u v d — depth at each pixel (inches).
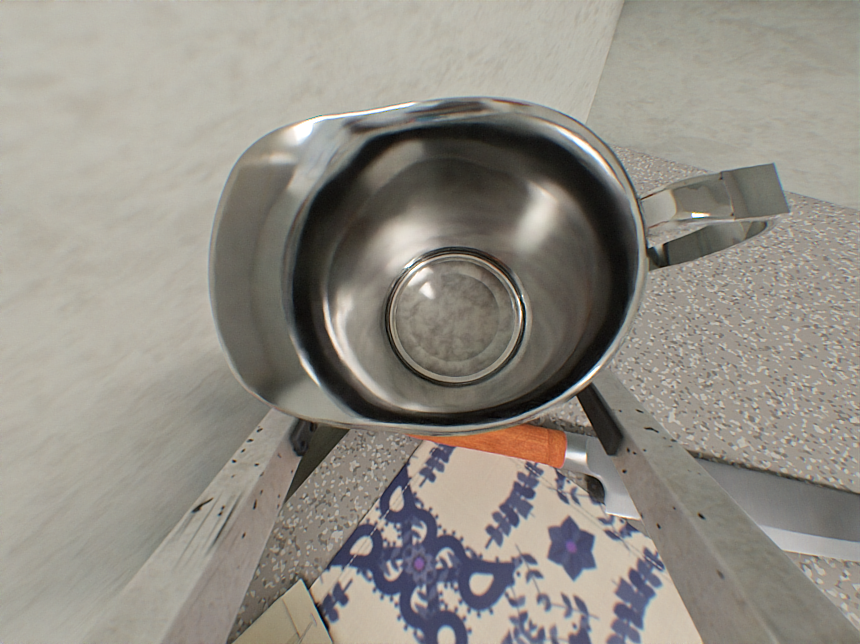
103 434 4.52
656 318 9.18
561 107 11.28
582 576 6.31
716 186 2.84
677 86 11.49
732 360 8.31
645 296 9.60
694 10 10.00
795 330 8.56
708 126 11.73
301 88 4.23
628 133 13.50
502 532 6.83
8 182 2.76
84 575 5.51
